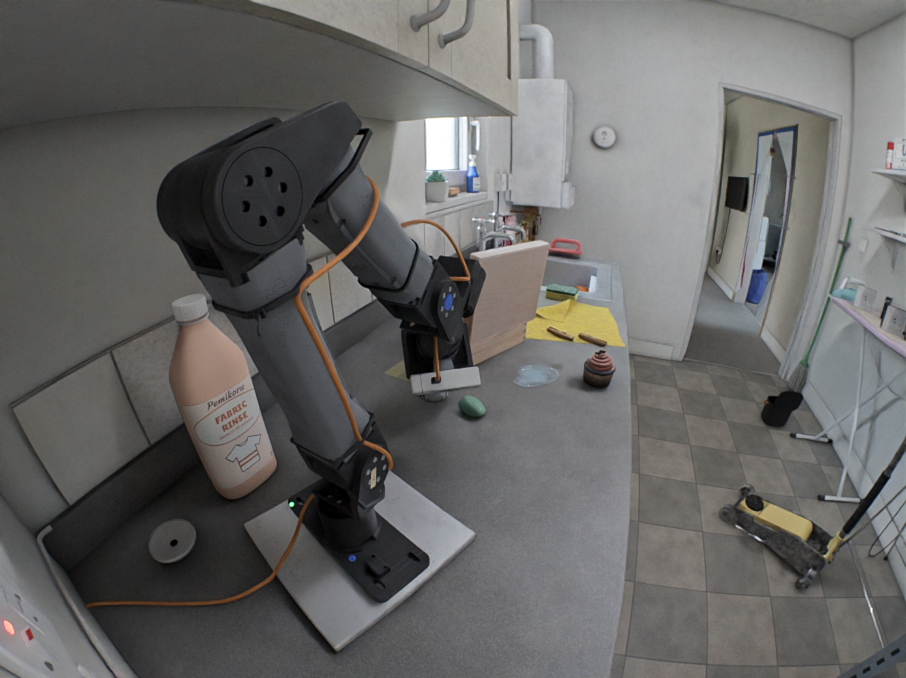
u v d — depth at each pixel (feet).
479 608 1.071
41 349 0.908
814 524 3.212
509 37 2.088
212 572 1.115
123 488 1.233
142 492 1.327
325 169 0.699
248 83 1.145
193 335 1.217
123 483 1.234
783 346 8.108
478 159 5.239
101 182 1.023
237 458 1.413
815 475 4.474
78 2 0.280
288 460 1.720
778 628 2.504
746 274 11.921
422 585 1.157
